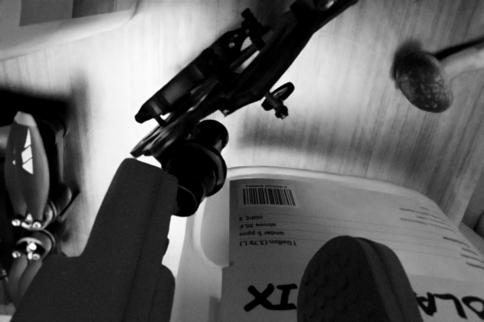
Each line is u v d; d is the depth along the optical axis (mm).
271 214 187
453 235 202
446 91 194
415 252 175
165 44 211
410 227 196
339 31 210
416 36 213
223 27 208
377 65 220
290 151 243
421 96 202
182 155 135
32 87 219
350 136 240
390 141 242
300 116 233
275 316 127
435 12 208
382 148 244
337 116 233
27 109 225
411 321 61
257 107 229
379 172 252
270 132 237
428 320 134
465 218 1440
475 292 154
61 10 107
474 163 252
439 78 192
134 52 212
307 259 157
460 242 196
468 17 209
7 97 222
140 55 213
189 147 138
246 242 166
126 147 238
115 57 213
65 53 211
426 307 140
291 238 170
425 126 238
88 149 238
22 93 221
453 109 234
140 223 51
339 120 235
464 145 245
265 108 186
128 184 56
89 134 234
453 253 181
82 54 212
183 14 204
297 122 234
